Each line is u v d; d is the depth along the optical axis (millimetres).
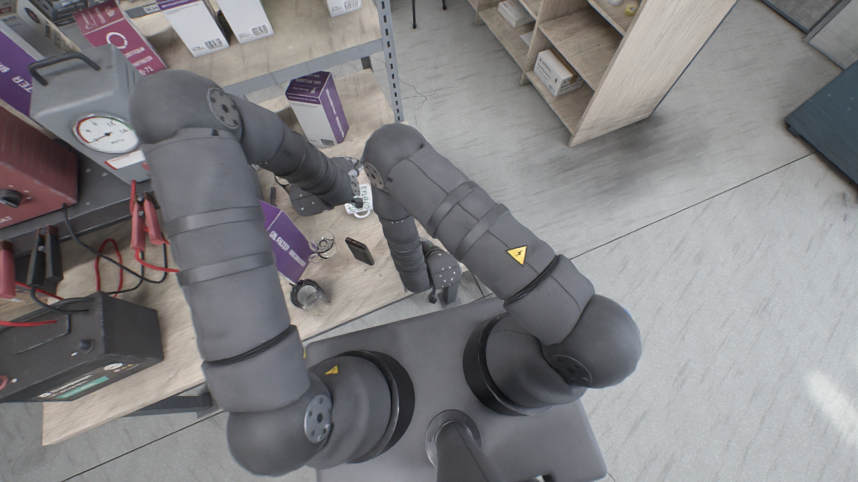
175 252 337
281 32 1035
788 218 1771
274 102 1497
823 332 1539
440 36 2425
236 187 351
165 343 991
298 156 513
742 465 1346
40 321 825
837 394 1436
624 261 1703
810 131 1889
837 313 1570
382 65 2323
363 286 1044
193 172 327
